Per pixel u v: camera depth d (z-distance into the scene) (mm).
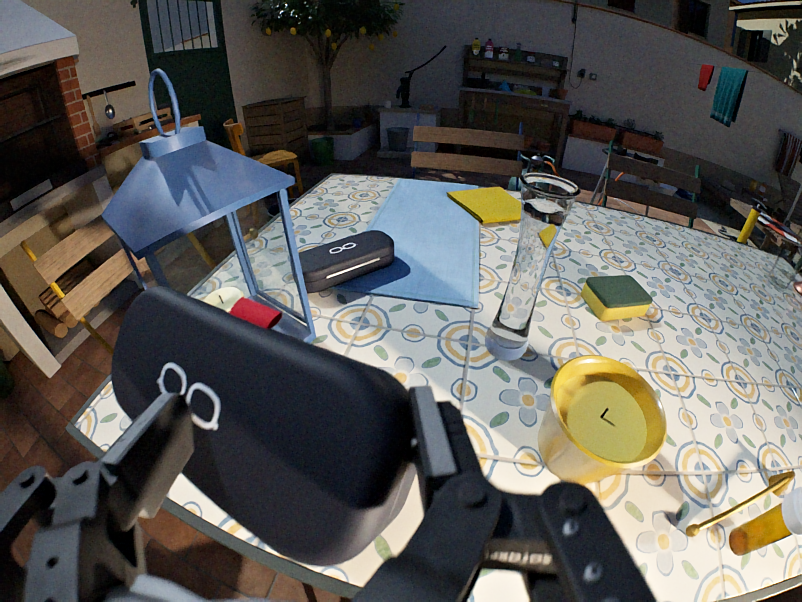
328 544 69
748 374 291
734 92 1724
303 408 83
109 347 543
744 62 2026
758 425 231
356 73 3803
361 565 191
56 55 768
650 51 2553
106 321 1449
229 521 210
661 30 2330
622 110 3146
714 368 309
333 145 3381
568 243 560
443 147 3926
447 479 60
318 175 3184
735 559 134
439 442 69
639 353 343
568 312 408
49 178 967
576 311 409
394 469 75
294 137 3214
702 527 164
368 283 457
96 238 546
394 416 80
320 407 82
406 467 83
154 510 65
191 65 2133
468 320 400
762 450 206
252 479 81
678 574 146
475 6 2910
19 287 1200
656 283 461
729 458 213
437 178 3042
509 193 755
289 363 89
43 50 693
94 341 1323
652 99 2907
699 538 164
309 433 80
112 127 1631
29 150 1044
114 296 1534
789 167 2338
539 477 240
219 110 2645
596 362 249
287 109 2954
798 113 1936
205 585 604
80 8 1005
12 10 483
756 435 222
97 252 1608
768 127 2324
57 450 827
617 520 198
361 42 3511
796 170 2383
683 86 2631
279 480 79
